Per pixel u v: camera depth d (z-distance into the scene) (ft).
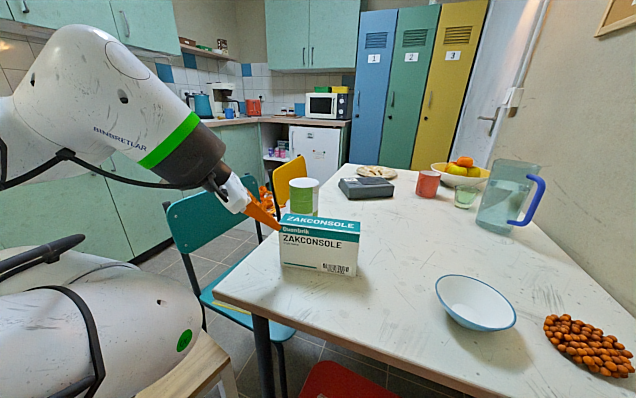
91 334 0.578
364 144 7.607
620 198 1.568
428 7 5.770
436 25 5.844
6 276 0.834
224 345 3.547
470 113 5.662
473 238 2.082
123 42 4.775
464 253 1.868
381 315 1.305
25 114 0.803
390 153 7.418
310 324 1.247
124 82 0.801
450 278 1.406
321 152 7.771
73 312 0.584
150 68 6.364
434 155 6.980
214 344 1.455
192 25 7.348
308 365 3.305
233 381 1.482
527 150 2.821
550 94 2.552
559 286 1.547
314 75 8.757
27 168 0.855
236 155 7.471
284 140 9.305
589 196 1.818
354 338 1.174
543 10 2.888
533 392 0.969
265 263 1.699
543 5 3.037
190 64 7.477
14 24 3.622
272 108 9.877
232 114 7.135
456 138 6.521
